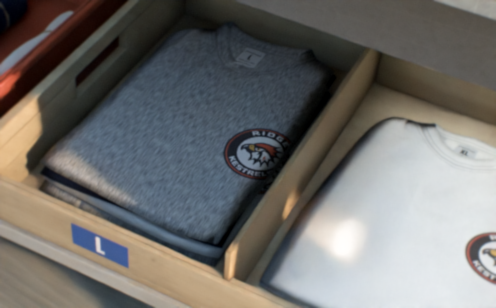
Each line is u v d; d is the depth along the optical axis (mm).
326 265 980
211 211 974
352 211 1039
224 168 1019
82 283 1215
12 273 1221
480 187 1078
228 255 881
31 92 1020
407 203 1055
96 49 1099
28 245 1020
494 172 1097
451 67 553
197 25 1283
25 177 1059
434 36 544
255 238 943
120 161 1017
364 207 1044
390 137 1131
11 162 1019
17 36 1247
